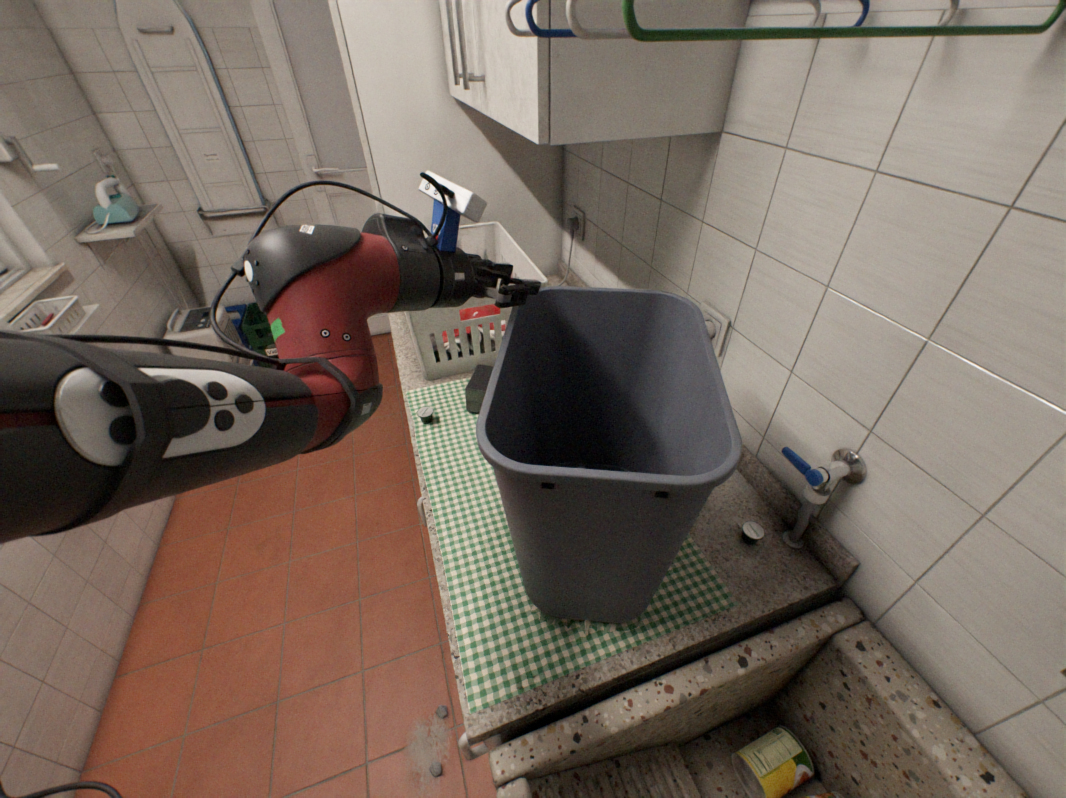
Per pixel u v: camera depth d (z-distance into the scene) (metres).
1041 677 0.500
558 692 0.604
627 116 0.695
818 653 0.717
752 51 0.673
